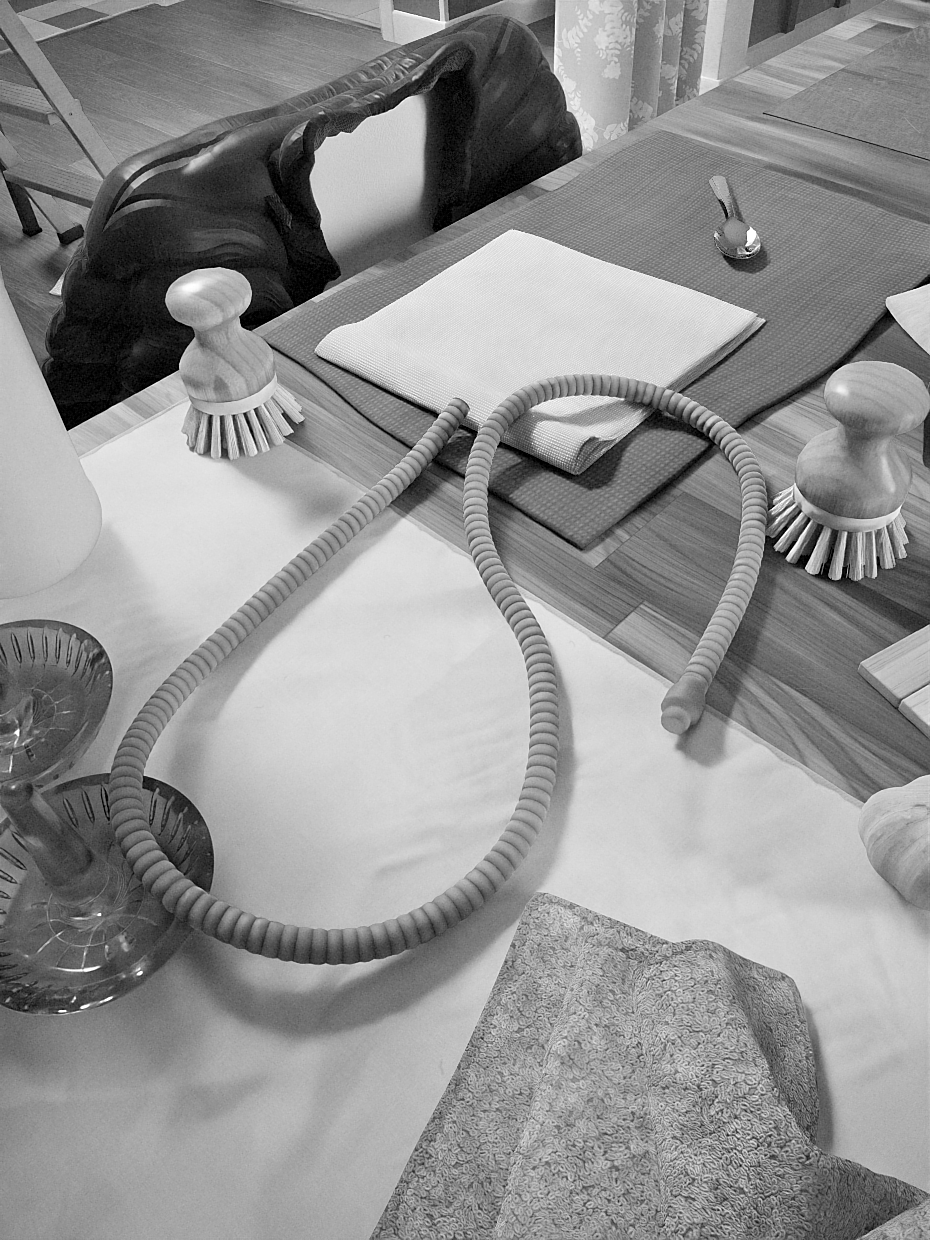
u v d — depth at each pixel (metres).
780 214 0.696
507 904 0.354
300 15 3.505
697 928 0.344
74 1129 0.308
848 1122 0.299
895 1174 0.288
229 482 0.523
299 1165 0.298
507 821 0.377
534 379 0.564
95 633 0.454
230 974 0.341
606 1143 0.281
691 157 0.764
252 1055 0.322
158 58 3.269
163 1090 0.315
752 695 0.412
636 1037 0.306
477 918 0.351
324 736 0.408
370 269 0.672
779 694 0.412
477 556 0.461
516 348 0.586
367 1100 0.311
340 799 0.387
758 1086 0.268
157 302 0.675
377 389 0.570
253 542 0.490
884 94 0.842
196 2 3.695
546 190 0.742
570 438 0.505
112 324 0.727
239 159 0.677
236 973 0.341
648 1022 0.293
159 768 0.401
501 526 0.490
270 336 0.614
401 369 0.565
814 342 0.582
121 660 0.442
